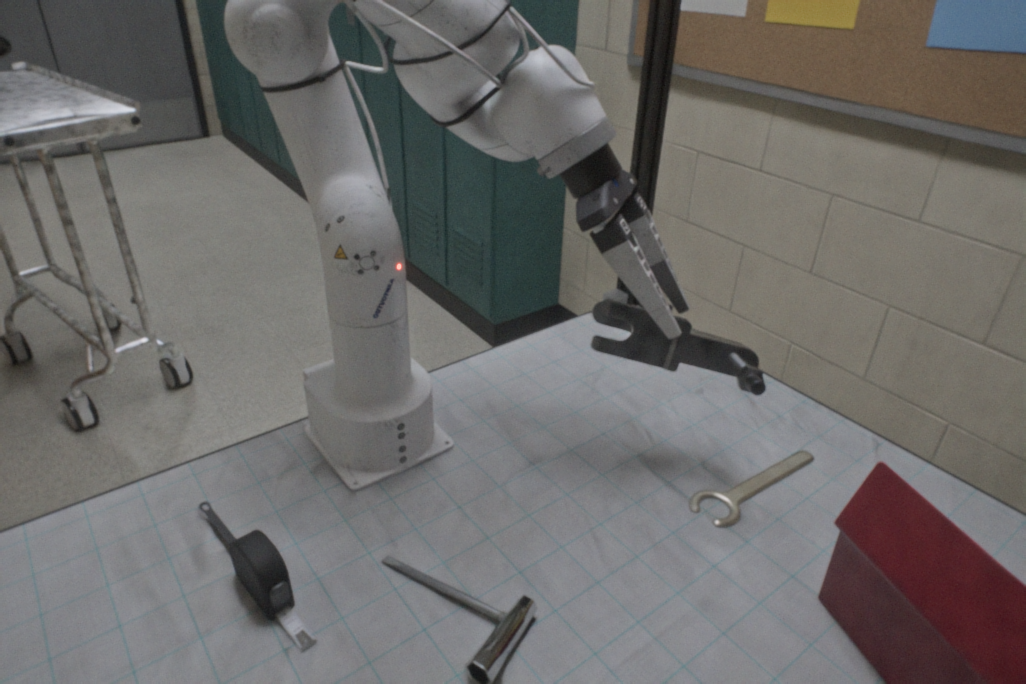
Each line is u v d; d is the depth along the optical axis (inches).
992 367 55.98
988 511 28.32
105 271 116.36
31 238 127.15
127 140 175.91
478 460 30.14
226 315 104.72
